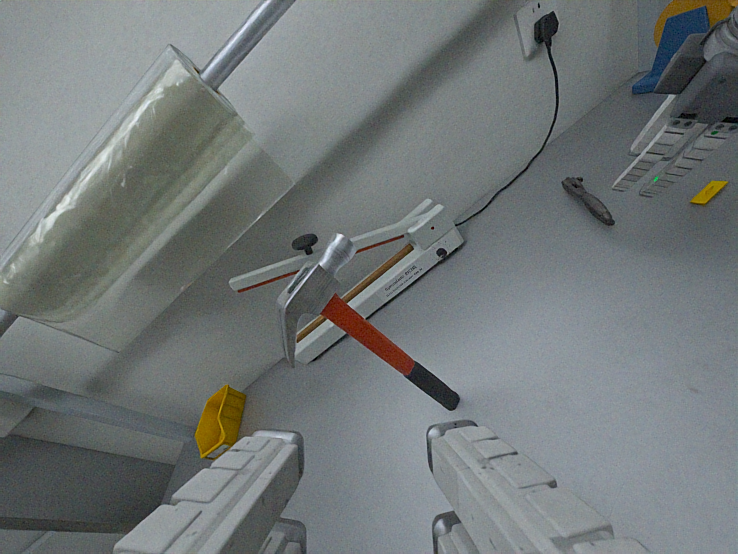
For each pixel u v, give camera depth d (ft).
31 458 2.372
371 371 1.701
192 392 2.649
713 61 0.652
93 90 1.348
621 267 1.147
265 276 1.753
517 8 1.609
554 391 1.019
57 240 1.166
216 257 1.975
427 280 1.922
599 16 1.743
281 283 2.232
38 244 1.159
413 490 1.111
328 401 1.776
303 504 1.399
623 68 1.971
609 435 0.851
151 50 1.324
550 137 2.127
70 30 1.223
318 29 1.438
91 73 1.314
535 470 0.195
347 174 1.889
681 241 1.065
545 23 1.594
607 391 0.921
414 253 1.910
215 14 1.313
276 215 1.919
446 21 1.558
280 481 0.219
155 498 2.875
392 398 1.469
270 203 1.864
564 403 0.976
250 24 1.041
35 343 1.980
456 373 1.323
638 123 1.597
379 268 2.006
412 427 1.289
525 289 1.376
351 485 1.298
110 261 1.805
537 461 0.922
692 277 0.970
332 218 2.037
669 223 1.136
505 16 1.616
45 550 2.593
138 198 1.201
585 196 1.380
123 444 2.806
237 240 1.946
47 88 1.303
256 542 0.182
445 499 1.020
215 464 0.220
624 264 1.147
